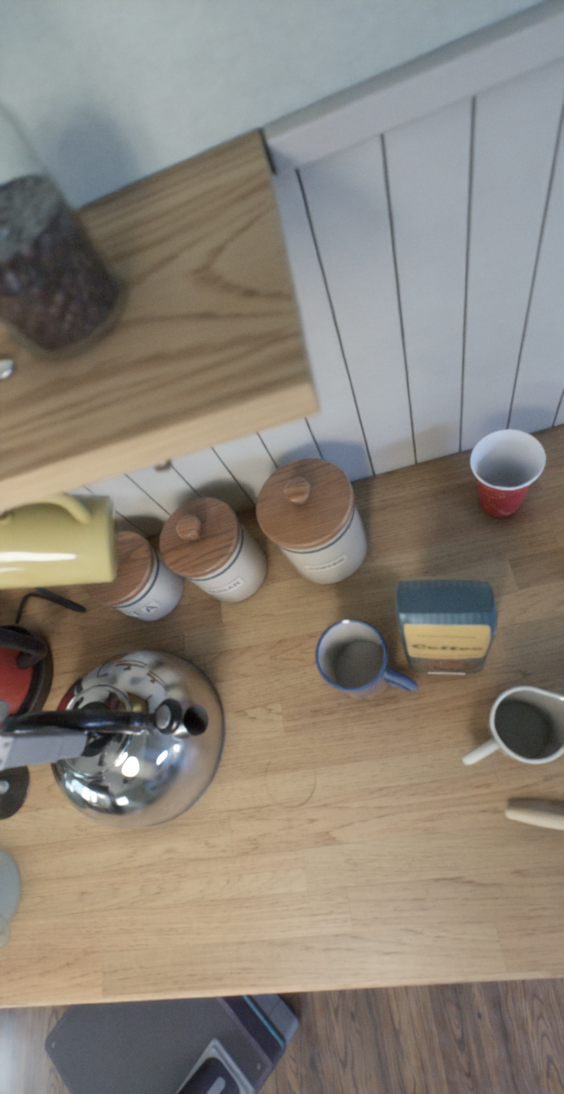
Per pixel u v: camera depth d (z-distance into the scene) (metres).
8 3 0.282
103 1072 1.146
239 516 0.799
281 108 0.342
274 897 0.587
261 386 0.259
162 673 0.631
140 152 0.354
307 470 0.618
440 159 0.374
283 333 0.268
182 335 0.291
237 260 0.301
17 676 0.736
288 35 0.309
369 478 0.757
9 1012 1.482
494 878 0.534
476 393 0.617
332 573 0.673
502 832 0.547
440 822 0.567
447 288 0.476
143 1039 1.148
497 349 0.555
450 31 0.318
